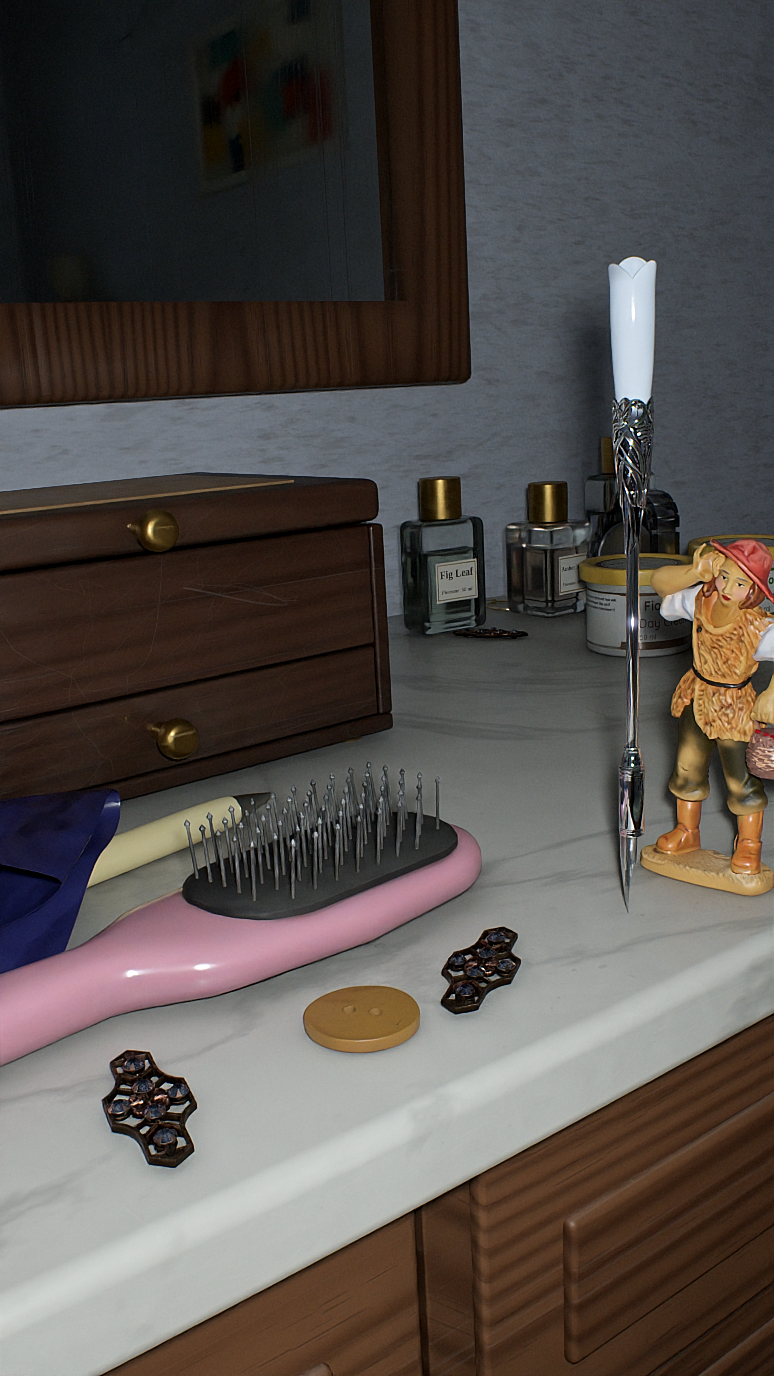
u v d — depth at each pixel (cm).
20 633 43.9
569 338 94.5
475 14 84.2
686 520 106.4
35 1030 29.4
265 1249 24.7
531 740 54.2
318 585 51.9
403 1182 26.8
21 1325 21.6
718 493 108.4
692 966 32.8
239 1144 26.0
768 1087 38.8
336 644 53.0
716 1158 37.0
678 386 102.9
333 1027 29.8
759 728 35.9
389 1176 26.5
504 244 89.1
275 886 33.8
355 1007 30.7
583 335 95.4
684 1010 32.0
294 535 50.8
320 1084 28.1
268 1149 25.7
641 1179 35.1
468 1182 31.2
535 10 87.2
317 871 35.0
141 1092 27.4
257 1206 24.5
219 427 77.8
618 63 92.9
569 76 90.2
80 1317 22.3
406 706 61.2
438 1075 28.2
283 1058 29.3
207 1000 32.3
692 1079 36.2
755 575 34.9
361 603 53.5
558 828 43.4
